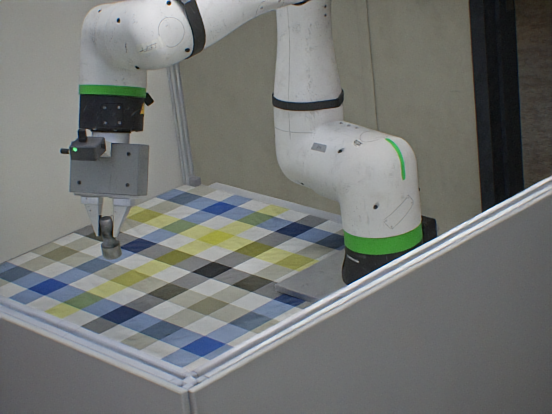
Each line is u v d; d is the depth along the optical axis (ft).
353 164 8.067
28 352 3.840
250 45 14.582
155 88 9.989
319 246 9.036
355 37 13.468
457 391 4.095
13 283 9.055
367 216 8.107
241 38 14.647
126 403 3.571
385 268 3.885
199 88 15.410
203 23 7.086
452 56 12.684
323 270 8.589
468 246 4.006
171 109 10.123
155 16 6.982
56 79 9.404
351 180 8.083
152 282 8.825
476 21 12.309
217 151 15.542
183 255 9.151
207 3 7.105
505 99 12.574
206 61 15.175
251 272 8.792
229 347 7.914
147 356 3.572
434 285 3.934
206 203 9.932
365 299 3.746
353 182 8.076
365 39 13.359
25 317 3.862
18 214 9.395
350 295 3.756
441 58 12.784
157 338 8.117
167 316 8.362
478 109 12.613
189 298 8.552
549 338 4.365
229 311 8.328
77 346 3.667
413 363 3.934
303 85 8.377
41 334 3.761
